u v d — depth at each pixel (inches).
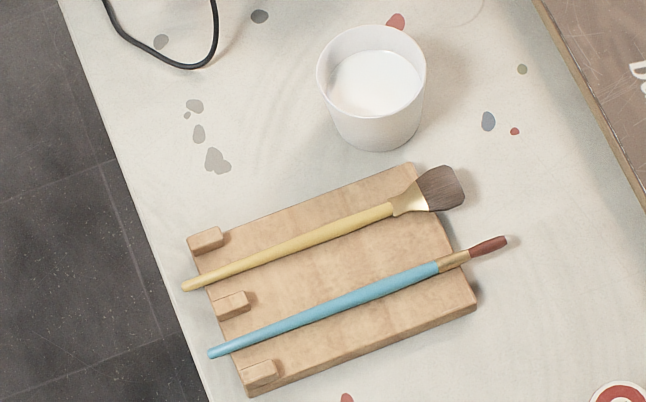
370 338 38.71
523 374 38.30
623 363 38.03
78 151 79.30
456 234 39.96
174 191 41.53
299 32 42.86
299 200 40.93
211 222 41.04
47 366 75.08
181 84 42.74
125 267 76.48
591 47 40.38
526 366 38.36
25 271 77.15
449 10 42.49
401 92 40.34
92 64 43.39
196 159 41.80
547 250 39.44
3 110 80.84
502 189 40.25
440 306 38.77
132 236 77.07
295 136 41.66
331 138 41.49
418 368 38.74
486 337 38.80
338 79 40.74
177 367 74.14
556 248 39.43
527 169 40.37
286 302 39.38
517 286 39.19
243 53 42.85
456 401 38.28
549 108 40.94
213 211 41.15
